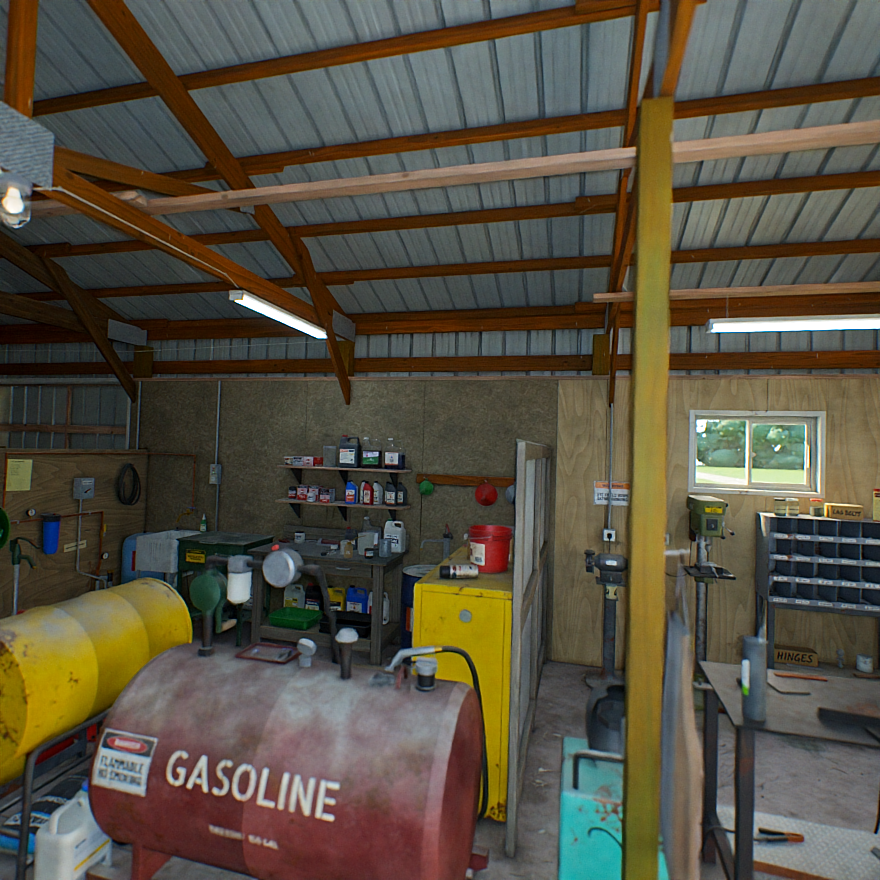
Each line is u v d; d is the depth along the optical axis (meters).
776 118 2.857
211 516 5.446
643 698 1.469
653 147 1.512
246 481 5.355
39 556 4.542
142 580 2.894
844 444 4.042
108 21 2.486
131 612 2.573
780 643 4.106
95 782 1.959
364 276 4.488
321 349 5.411
